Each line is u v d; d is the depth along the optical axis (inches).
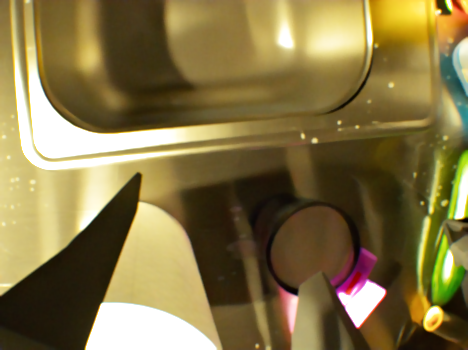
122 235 3.27
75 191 15.96
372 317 19.49
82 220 16.18
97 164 15.86
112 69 22.37
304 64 23.18
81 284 2.62
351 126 17.68
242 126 16.78
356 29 17.95
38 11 14.71
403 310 19.81
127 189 3.79
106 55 22.18
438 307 19.50
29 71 14.86
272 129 17.04
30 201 15.67
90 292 2.62
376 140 18.08
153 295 8.45
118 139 15.93
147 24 22.48
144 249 11.08
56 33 17.06
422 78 18.01
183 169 16.66
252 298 18.09
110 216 3.34
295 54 23.65
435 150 18.77
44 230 15.94
